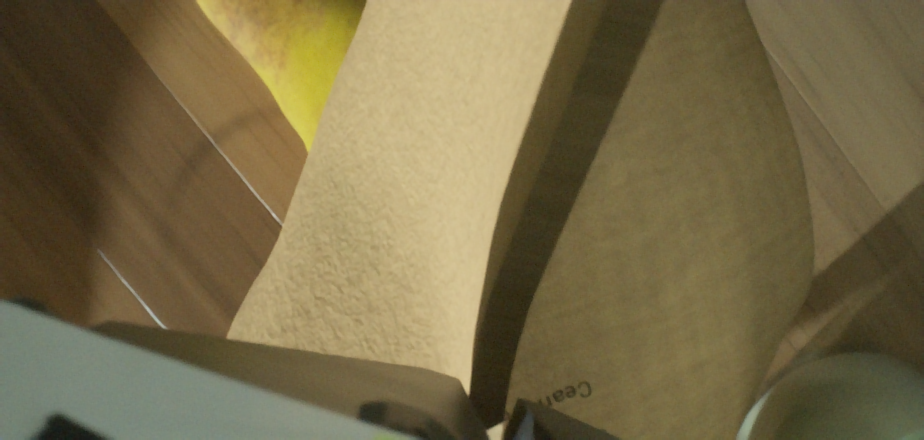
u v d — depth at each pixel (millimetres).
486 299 111
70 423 57
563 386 235
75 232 292
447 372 153
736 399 257
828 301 300
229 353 90
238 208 293
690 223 241
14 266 293
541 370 233
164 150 290
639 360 240
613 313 235
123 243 293
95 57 286
